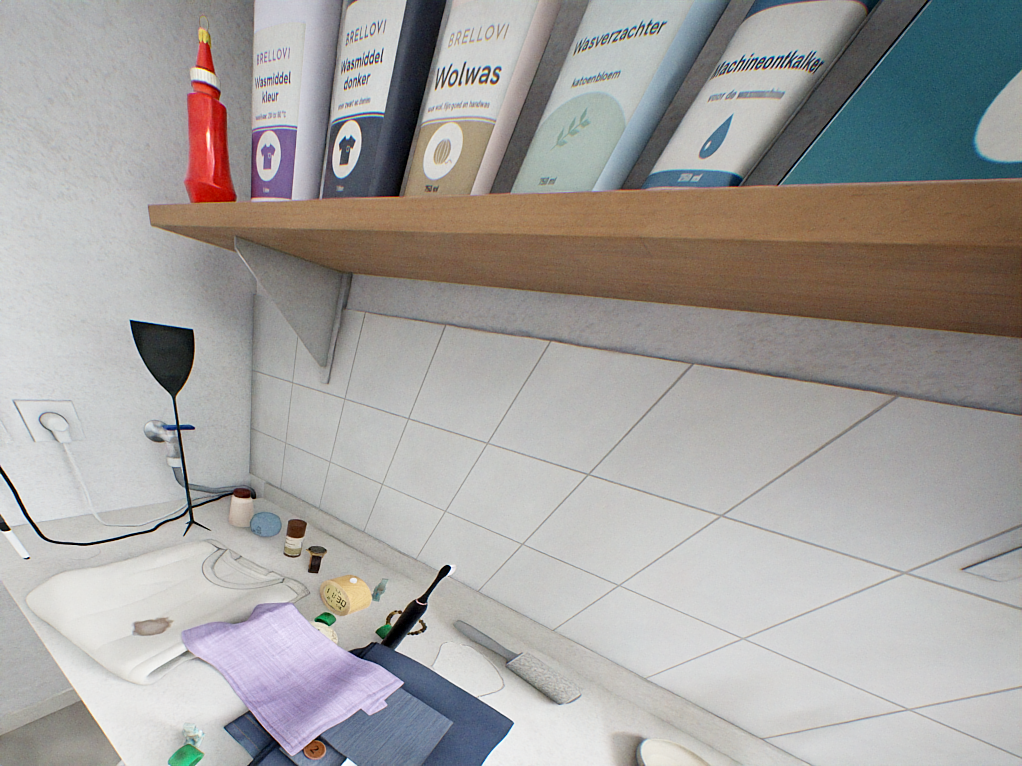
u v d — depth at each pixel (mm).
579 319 388
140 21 387
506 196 227
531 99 334
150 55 406
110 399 632
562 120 243
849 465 316
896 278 188
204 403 746
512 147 357
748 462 355
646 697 542
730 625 433
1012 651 310
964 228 145
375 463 665
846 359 295
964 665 331
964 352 262
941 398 277
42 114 391
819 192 161
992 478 276
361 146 324
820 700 413
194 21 408
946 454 283
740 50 185
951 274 173
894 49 164
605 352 383
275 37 321
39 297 489
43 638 485
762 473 353
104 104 410
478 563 627
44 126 397
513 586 604
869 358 288
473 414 505
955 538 300
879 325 278
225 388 751
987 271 163
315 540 826
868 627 359
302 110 346
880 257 169
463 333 462
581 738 492
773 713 450
